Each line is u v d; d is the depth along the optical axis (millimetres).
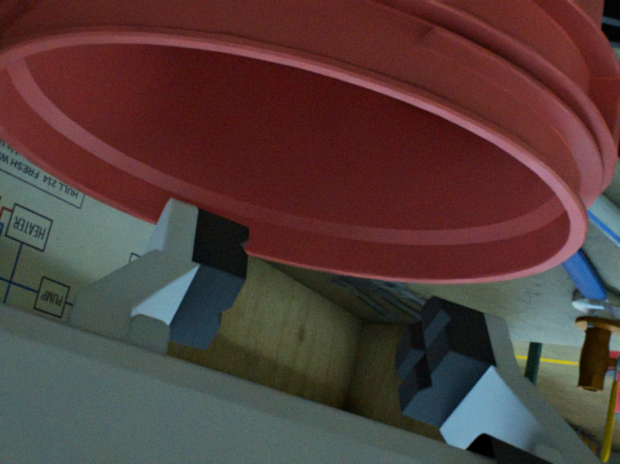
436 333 174
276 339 1250
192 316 158
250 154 352
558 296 1066
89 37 201
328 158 354
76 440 104
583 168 241
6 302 879
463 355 164
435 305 175
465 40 197
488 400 166
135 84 329
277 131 356
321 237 350
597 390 1109
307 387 1319
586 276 928
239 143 352
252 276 1199
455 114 196
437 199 332
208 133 347
